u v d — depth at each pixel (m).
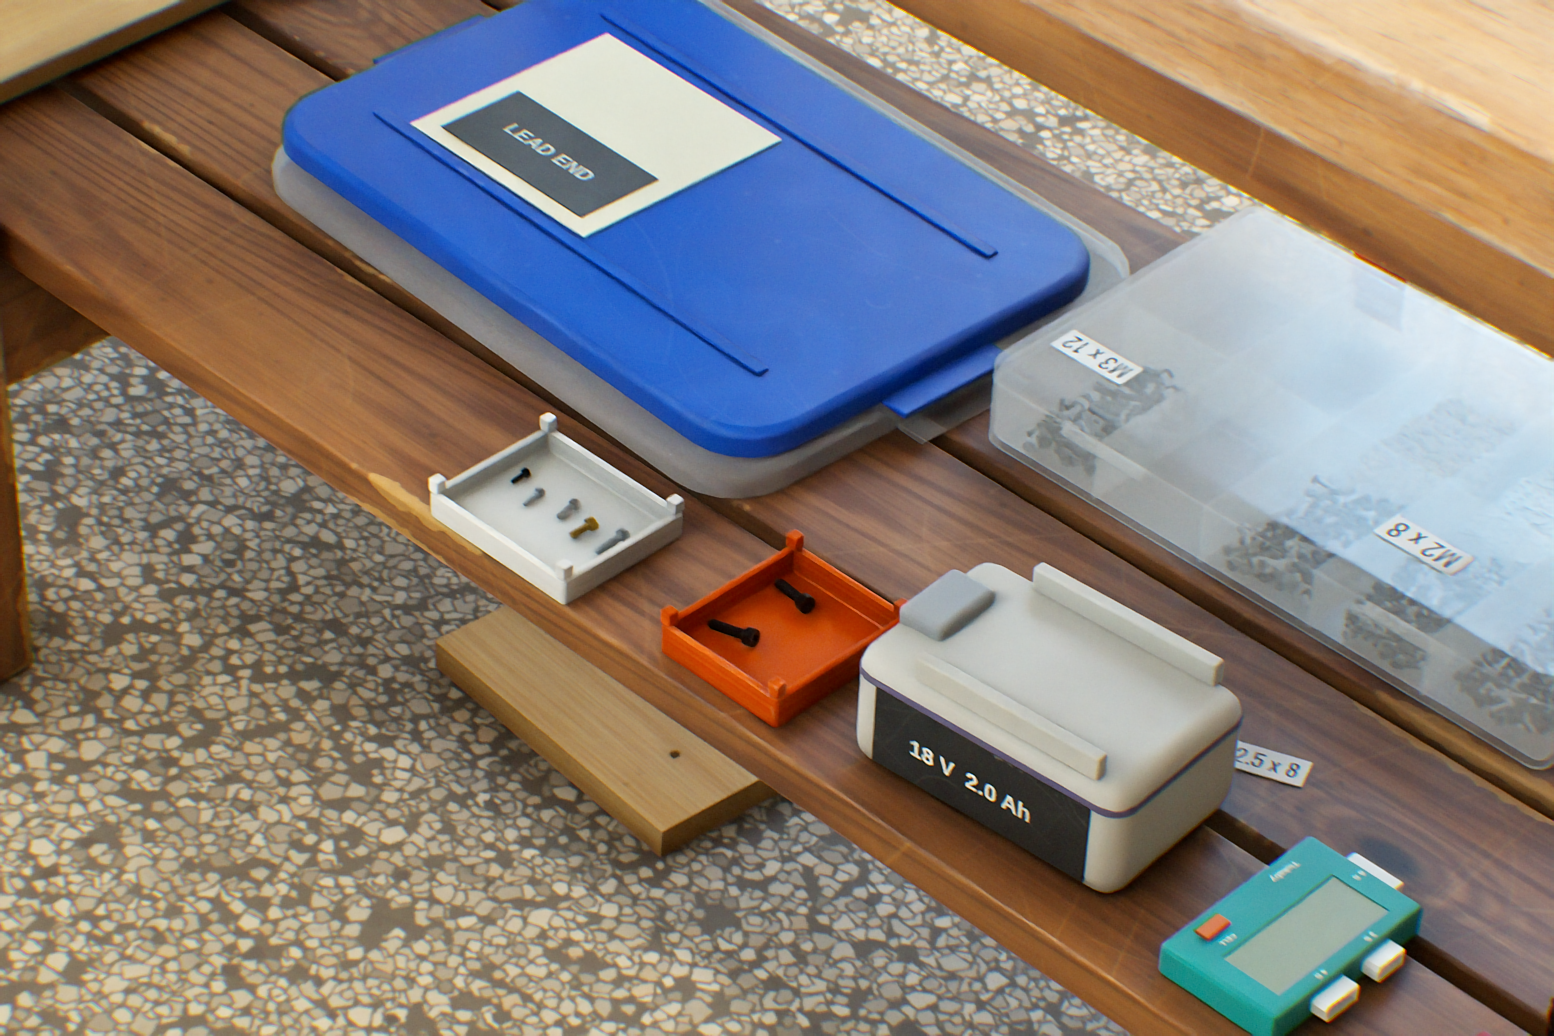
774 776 1.529
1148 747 1.452
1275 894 1.451
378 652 1.913
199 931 1.769
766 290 1.704
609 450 1.658
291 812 1.828
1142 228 1.789
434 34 1.865
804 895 1.797
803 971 1.761
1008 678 1.478
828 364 1.666
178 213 1.777
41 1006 1.732
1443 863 1.486
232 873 1.797
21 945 1.760
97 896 1.784
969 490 1.645
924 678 1.474
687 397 1.646
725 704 1.541
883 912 1.790
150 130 1.828
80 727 1.867
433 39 1.862
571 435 1.665
